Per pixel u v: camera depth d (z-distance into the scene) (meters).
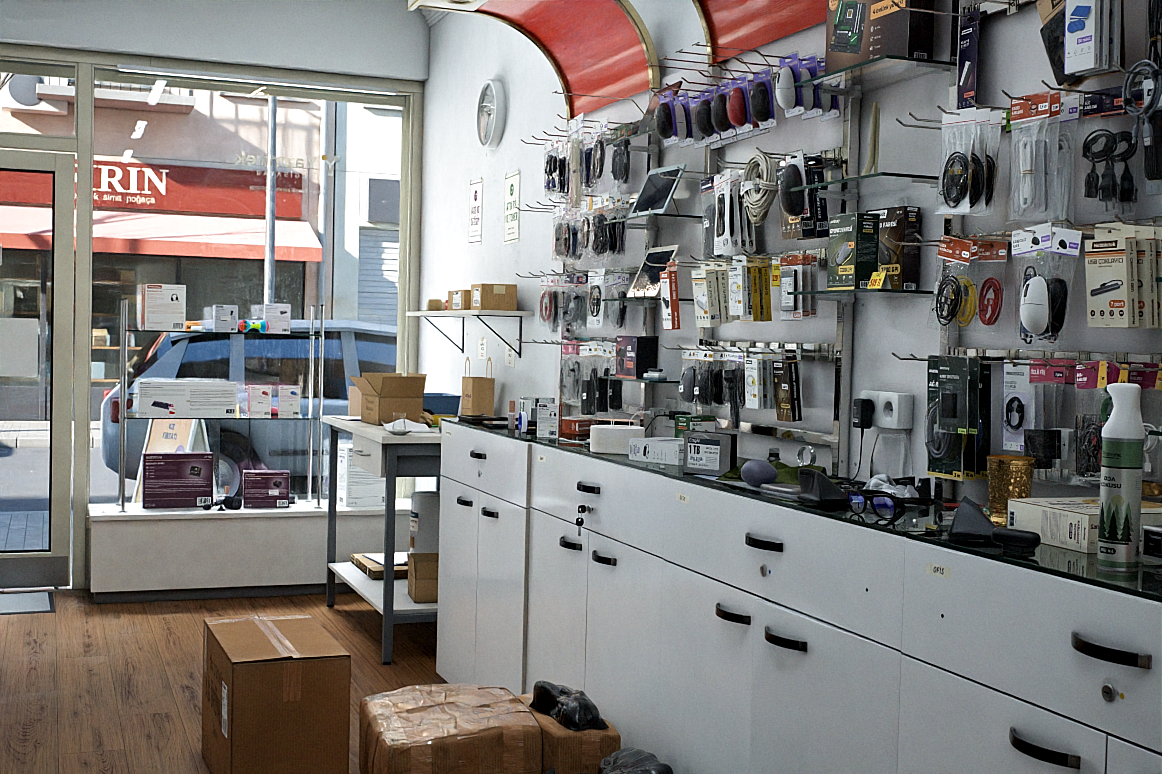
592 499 3.763
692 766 3.155
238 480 10.239
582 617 3.825
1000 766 2.133
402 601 5.662
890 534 2.441
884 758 2.431
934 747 2.292
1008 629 2.119
